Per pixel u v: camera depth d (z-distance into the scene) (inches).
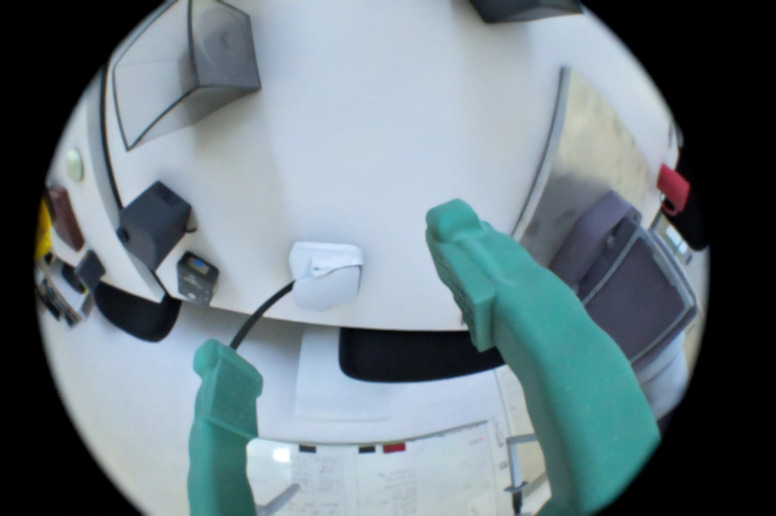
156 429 18.40
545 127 4.33
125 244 3.50
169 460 14.30
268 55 2.89
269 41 2.54
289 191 6.32
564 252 7.68
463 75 3.63
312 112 4.51
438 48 3.07
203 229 6.92
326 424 39.58
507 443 12.65
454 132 5.06
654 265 2.29
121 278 7.21
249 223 7.07
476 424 42.82
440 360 15.74
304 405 24.26
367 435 39.61
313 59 3.29
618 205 4.41
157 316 9.83
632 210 3.75
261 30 2.15
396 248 8.53
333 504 23.10
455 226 2.05
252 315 6.31
